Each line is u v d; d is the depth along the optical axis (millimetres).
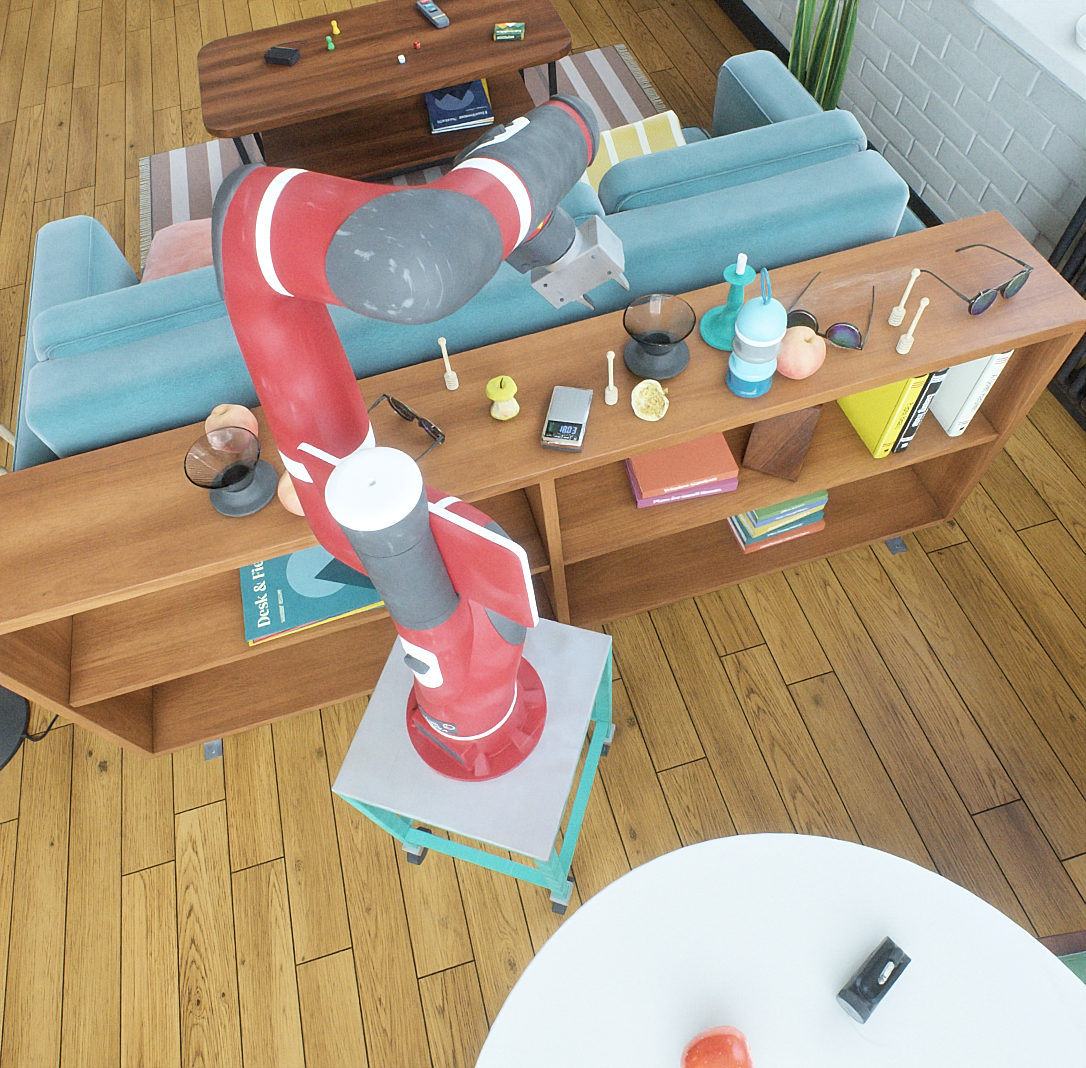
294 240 622
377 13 2613
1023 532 1882
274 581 1493
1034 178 1963
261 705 1720
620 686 1764
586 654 1205
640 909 866
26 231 2842
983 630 1763
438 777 1125
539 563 1498
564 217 1052
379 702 1192
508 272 1362
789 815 1592
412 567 712
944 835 1549
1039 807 1561
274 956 1533
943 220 2328
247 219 630
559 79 3069
